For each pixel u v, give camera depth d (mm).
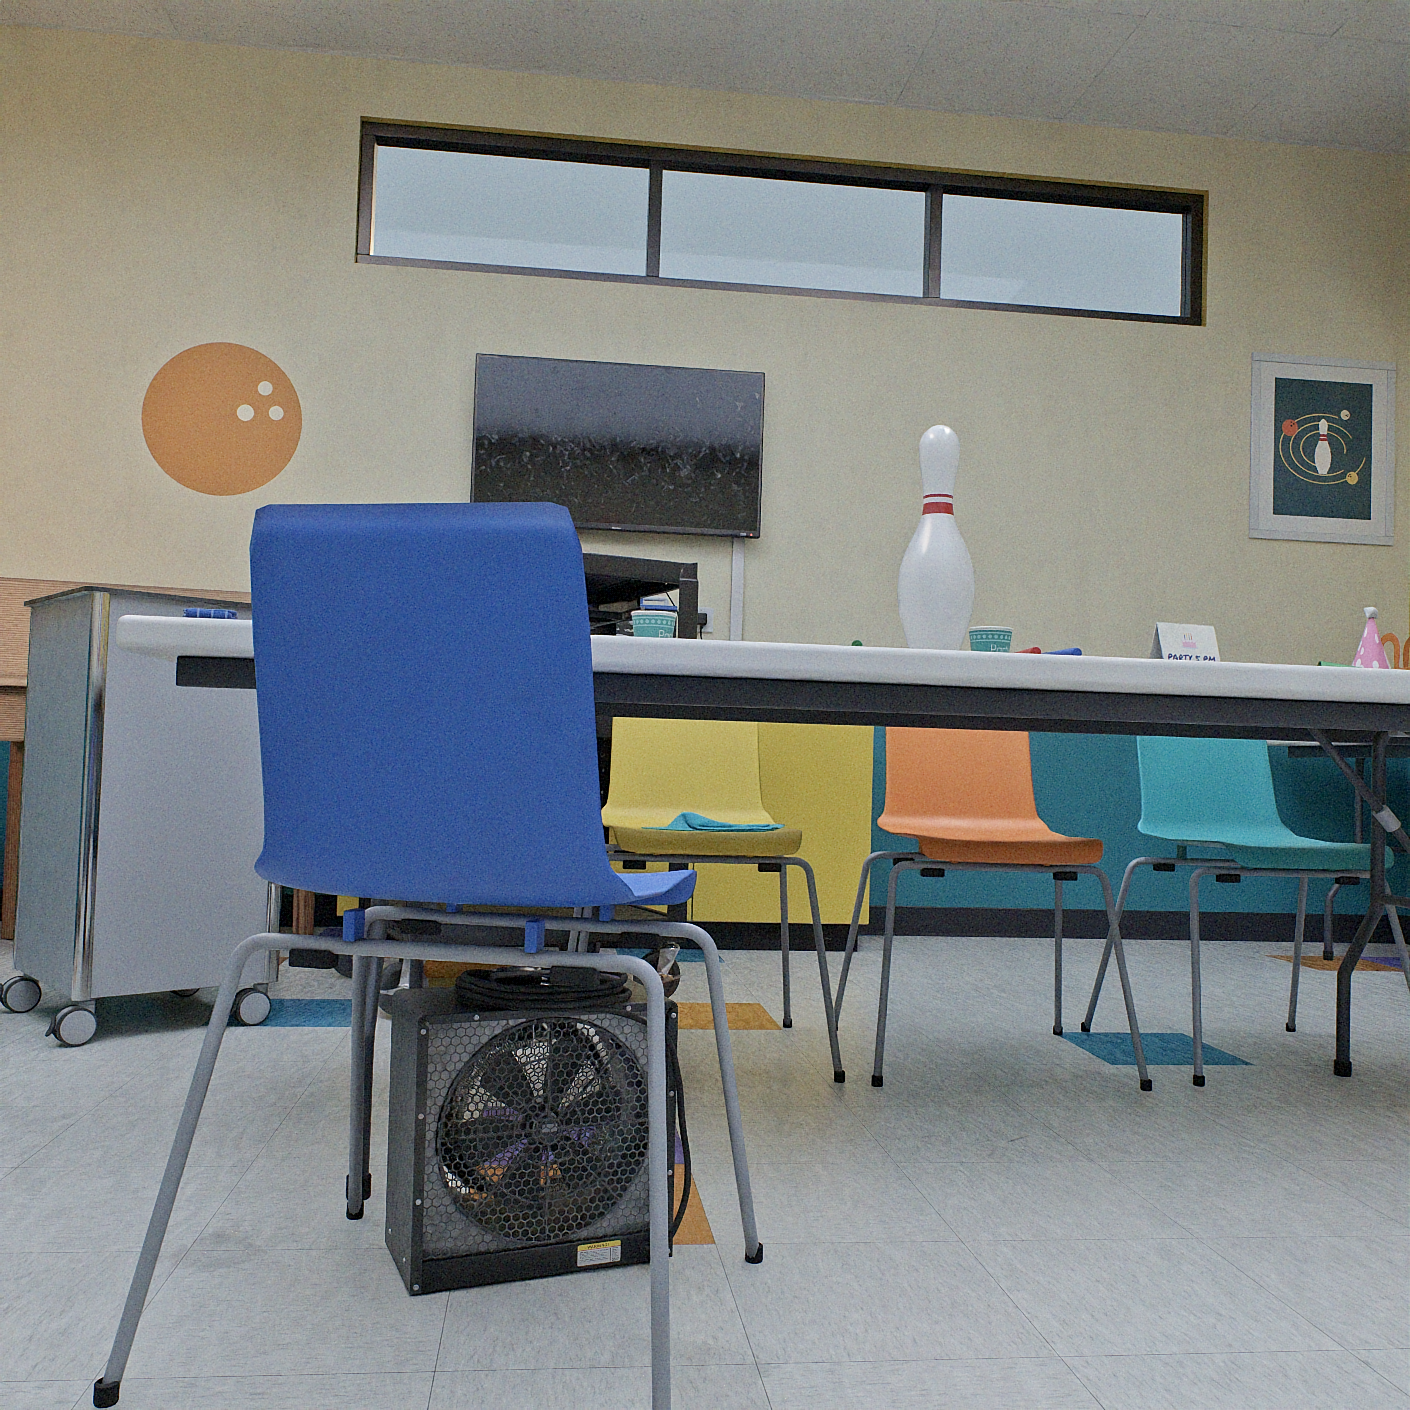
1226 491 4601
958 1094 2280
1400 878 4631
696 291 4397
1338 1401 1196
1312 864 2490
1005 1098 2263
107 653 2464
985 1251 1541
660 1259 1071
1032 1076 2432
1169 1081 2427
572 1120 1435
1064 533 4524
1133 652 4540
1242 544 4602
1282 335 4646
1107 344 4566
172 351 4185
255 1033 2588
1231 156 4645
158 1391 1146
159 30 4175
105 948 2461
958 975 3595
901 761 2779
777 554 4400
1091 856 2393
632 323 4367
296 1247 1486
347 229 4264
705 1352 1255
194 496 4179
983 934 4438
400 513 1093
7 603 3296
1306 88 4305
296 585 1126
